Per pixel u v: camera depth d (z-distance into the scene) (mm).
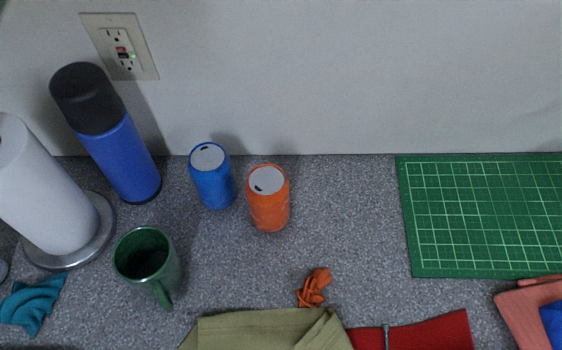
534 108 694
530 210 724
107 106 574
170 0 541
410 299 658
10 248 730
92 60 627
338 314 651
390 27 567
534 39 583
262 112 712
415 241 703
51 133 773
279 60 617
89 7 554
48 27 582
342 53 605
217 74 643
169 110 713
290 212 742
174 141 784
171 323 654
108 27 572
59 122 747
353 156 797
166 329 650
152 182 736
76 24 576
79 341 648
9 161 529
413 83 651
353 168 784
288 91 669
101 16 558
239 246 714
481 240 700
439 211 729
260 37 584
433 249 695
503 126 732
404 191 751
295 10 548
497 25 564
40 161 570
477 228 711
